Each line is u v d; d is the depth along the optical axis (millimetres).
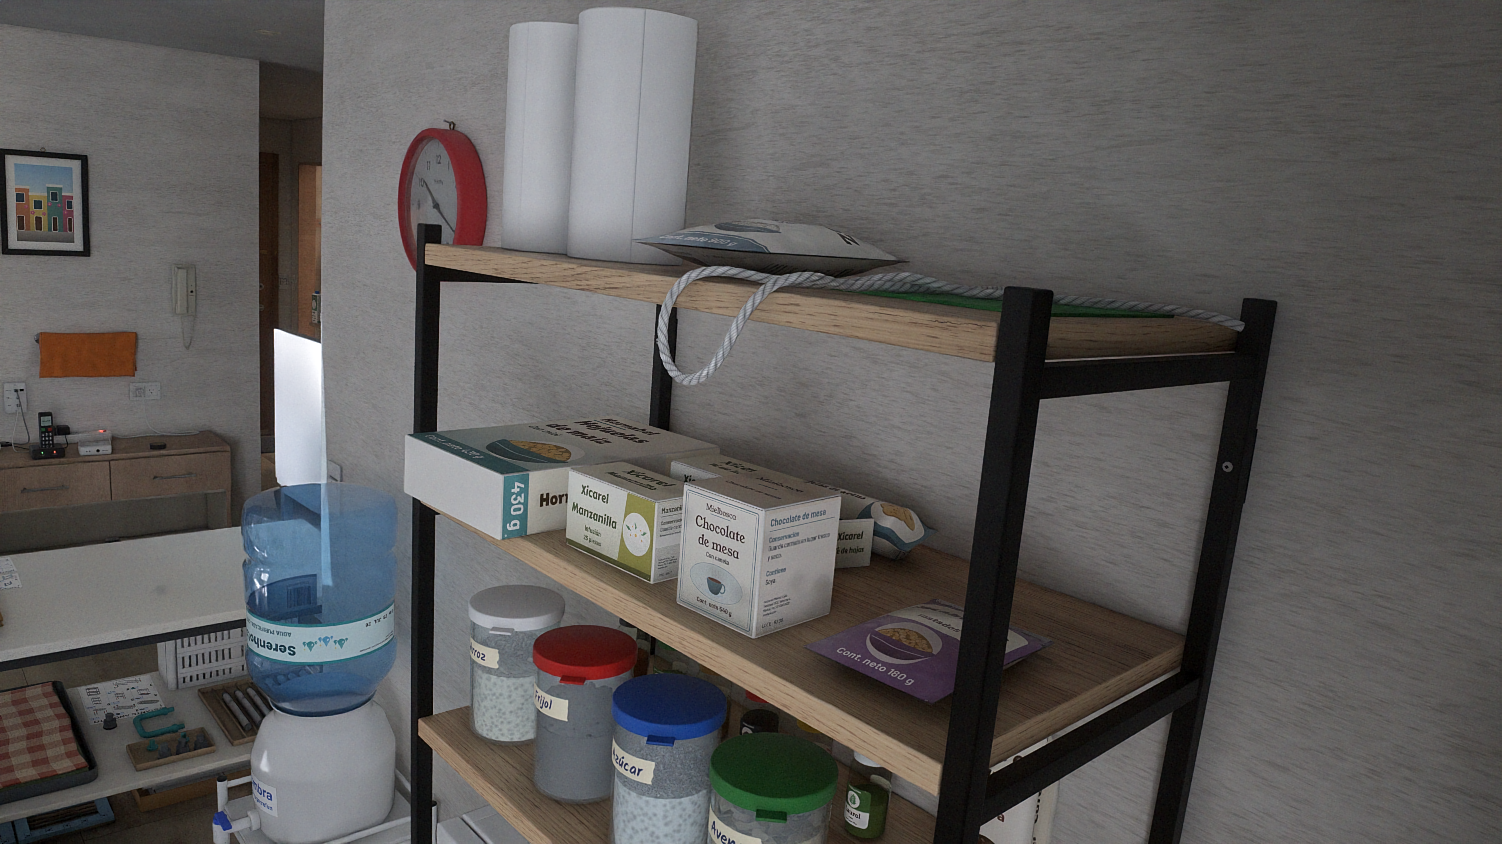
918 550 995
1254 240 760
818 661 715
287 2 2912
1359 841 730
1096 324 609
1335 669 737
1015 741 641
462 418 1757
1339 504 728
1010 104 910
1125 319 674
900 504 1039
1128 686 745
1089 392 580
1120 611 864
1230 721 798
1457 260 661
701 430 1270
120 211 3970
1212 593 781
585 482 897
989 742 576
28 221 3754
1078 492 887
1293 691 760
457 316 1745
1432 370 677
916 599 857
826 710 651
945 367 985
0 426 3825
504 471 922
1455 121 656
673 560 855
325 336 2231
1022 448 538
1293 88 731
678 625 763
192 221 4159
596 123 901
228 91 4154
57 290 3873
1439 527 680
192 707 2934
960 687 570
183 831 2849
